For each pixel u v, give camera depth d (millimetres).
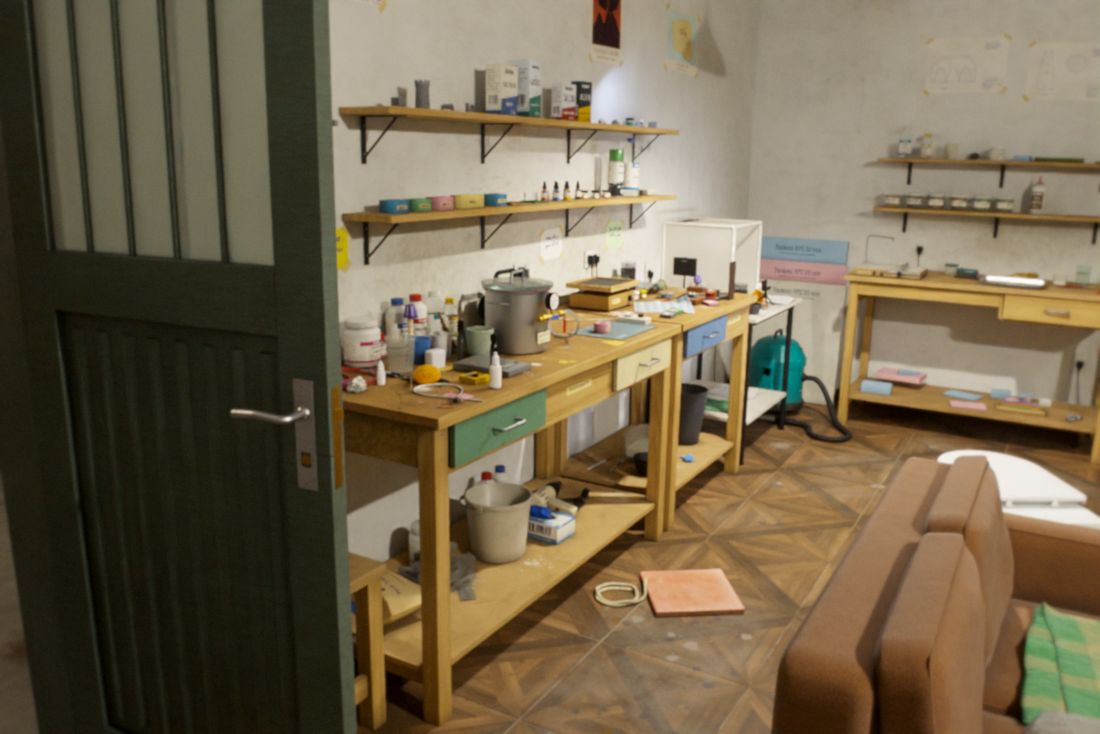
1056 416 4735
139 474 1790
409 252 2914
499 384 2421
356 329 2609
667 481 3605
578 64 3687
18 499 2077
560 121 3254
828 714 1333
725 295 4037
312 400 1549
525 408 2500
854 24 5234
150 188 1634
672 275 4607
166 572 1828
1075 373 4988
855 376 5629
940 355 5348
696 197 4990
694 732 2364
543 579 2868
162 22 1527
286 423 1519
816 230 5579
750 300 4092
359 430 2323
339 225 2622
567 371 2664
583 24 3679
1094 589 2150
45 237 1753
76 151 1695
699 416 4194
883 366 5530
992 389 5082
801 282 5582
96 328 1767
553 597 3088
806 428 5001
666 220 4671
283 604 1696
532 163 3483
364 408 2255
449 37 2943
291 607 1699
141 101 1601
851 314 5011
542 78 3465
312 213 1472
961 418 5324
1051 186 4881
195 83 1542
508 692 2532
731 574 3278
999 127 4955
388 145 2759
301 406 1562
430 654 2332
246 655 1780
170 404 1723
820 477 4296
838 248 5499
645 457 3892
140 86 1595
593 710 2455
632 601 3035
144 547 1829
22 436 2013
